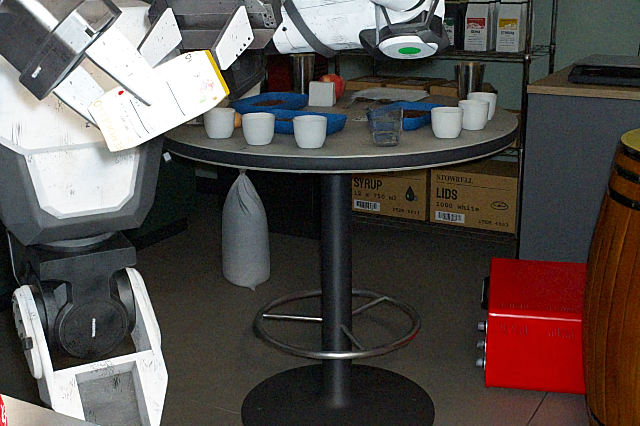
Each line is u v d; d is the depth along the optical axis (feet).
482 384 9.360
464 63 8.377
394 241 14.042
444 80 13.346
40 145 3.422
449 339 10.459
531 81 13.361
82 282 3.834
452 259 13.186
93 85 2.318
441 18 3.548
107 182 3.643
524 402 8.976
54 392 3.716
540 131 11.228
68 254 3.798
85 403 3.886
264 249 12.074
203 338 10.569
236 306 11.520
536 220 11.560
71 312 3.856
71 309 3.851
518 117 12.380
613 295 7.002
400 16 3.514
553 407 8.870
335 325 8.459
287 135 7.198
